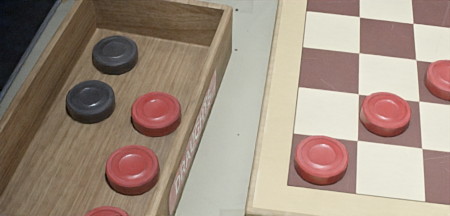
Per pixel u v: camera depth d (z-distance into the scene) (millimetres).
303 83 423
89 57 447
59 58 413
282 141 390
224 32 412
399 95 416
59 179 377
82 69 439
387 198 362
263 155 383
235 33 471
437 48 447
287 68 432
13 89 433
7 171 370
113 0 443
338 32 457
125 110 414
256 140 393
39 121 401
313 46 447
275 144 389
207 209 370
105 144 395
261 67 448
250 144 402
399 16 470
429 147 387
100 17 458
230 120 415
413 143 389
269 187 367
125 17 452
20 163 384
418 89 420
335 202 360
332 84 422
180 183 363
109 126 405
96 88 413
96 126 405
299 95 416
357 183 369
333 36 454
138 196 369
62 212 362
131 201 367
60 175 379
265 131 395
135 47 439
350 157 382
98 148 393
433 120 402
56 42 404
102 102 406
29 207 364
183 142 352
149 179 366
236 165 391
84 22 443
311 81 424
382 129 388
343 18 468
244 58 454
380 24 464
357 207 358
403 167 377
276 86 421
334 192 365
